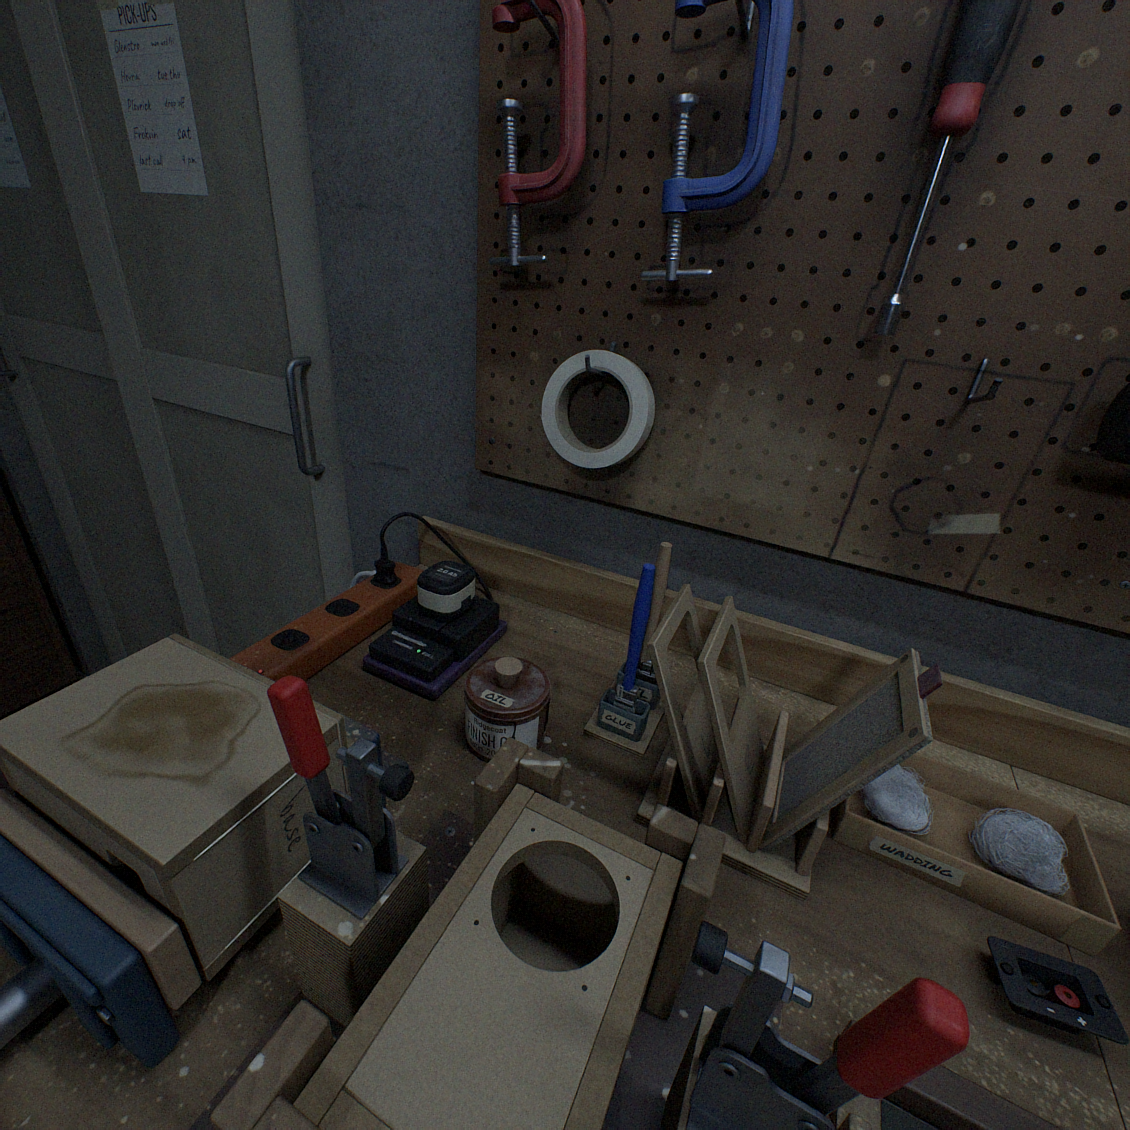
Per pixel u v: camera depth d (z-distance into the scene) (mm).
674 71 444
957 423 451
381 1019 219
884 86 394
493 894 275
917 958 372
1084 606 461
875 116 402
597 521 667
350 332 721
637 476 593
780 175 440
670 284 506
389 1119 194
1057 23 349
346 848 258
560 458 626
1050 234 386
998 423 440
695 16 402
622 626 674
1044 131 369
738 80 429
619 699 509
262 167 713
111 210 868
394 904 280
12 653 1452
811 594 586
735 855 415
